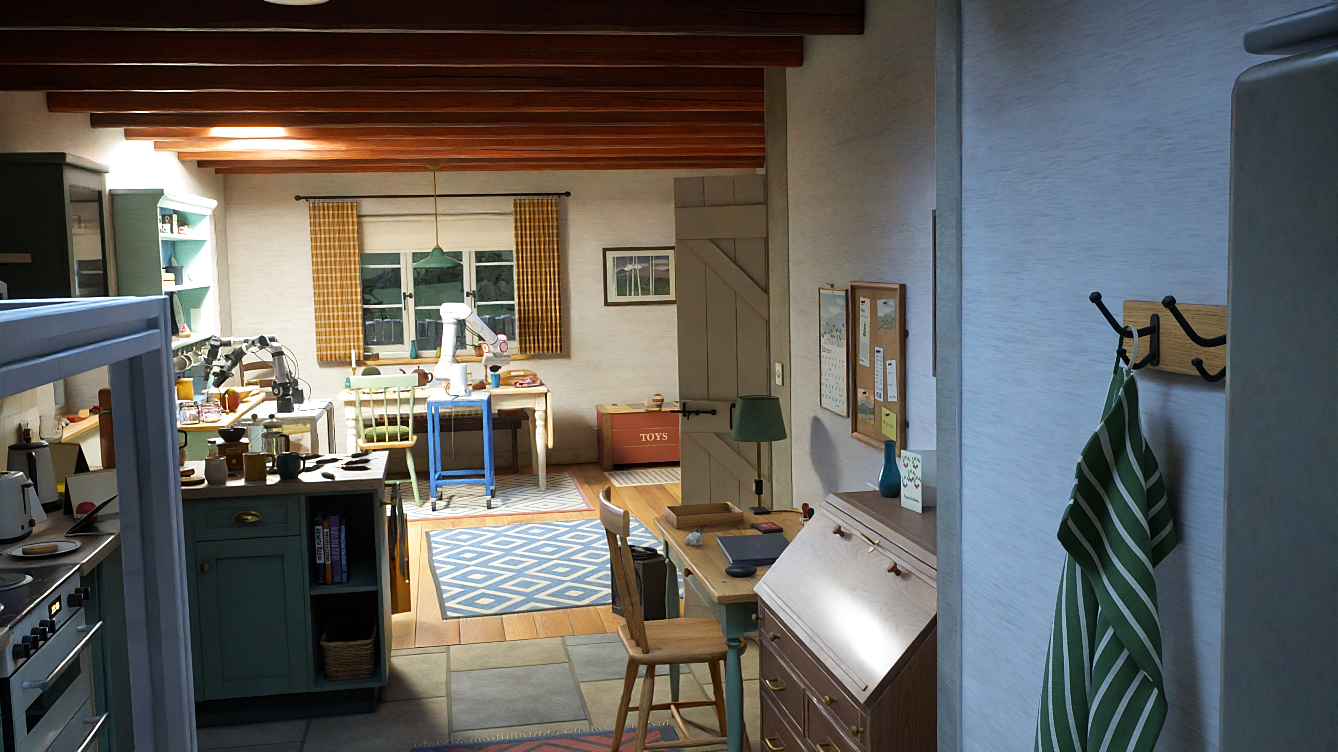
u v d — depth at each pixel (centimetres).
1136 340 165.2
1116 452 165.3
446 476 988.6
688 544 416.1
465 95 561.7
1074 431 194.9
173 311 753.9
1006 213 215.2
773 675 334.8
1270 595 49.5
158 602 100.7
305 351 989.3
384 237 1004.4
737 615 361.7
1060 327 198.1
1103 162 183.3
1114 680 164.8
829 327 429.5
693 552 408.0
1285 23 48.5
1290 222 47.5
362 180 985.5
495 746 441.0
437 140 758.6
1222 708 53.0
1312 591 47.1
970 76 227.2
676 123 647.9
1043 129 200.8
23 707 290.6
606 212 1022.9
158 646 101.8
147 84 471.7
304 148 745.4
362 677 475.0
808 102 444.5
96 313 80.9
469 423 998.9
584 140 774.8
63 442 526.2
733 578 374.5
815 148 438.7
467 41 426.3
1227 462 52.0
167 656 101.2
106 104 535.0
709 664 432.5
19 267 437.2
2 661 283.0
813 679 297.6
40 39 401.7
